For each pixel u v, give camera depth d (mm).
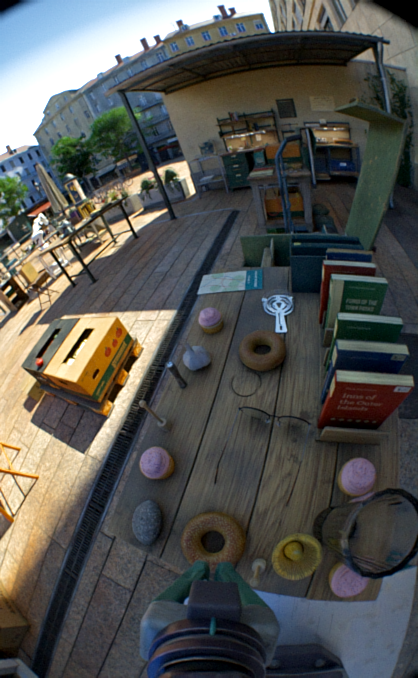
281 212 2060
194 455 404
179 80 2439
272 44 978
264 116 2778
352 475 255
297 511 289
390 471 265
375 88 1433
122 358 1539
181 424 453
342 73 1508
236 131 3347
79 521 1032
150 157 2887
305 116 2634
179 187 4457
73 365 1295
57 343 1527
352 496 270
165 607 91
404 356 225
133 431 1356
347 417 297
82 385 1235
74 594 713
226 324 591
